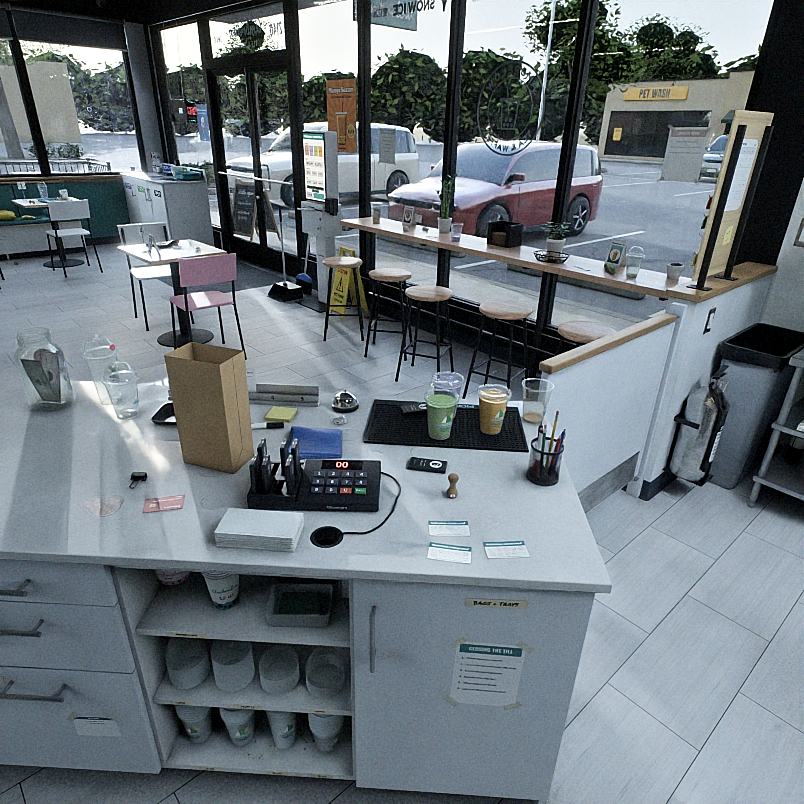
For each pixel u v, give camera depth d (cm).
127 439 156.4
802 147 274.1
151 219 760.2
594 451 232.8
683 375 259.6
